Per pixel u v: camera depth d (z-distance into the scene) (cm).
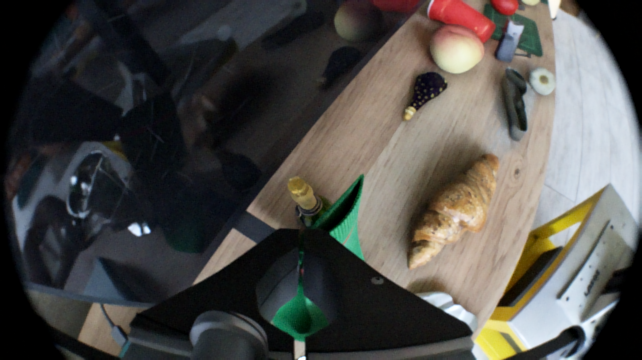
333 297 9.2
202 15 12.3
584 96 93.1
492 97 34.9
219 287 7.7
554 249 52.5
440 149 32.7
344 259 10.2
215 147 19.3
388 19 31.1
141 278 17.8
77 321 37.6
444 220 25.3
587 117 88.2
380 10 28.2
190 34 12.5
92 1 6.6
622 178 72.5
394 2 29.9
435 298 25.1
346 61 28.4
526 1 44.3
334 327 6.4
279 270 10.2
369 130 35.4
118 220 14.2
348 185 32.7
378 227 30.0
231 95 18.0
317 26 21.2
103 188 12.4
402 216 30.1
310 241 11.7
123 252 15.4
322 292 10.4
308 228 13.8
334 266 9.6
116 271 15.3
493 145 31.7
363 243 29.6
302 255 11.8
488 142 32.1
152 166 15.1
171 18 10.9
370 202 31.4
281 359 5.2
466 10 36.4
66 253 11.0
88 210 11.9
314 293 10.9
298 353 25.3
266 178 27.4
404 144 33.8
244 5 14.2
